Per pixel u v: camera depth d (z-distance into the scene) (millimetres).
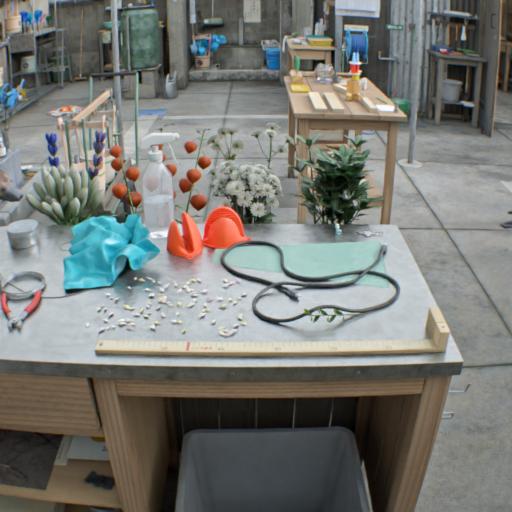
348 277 1280
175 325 1113
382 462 1560
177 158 4851
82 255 1291
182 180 1737
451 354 1020
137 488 1196
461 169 4681
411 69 6137
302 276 1269
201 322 1123
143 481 1350
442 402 1075
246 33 8671
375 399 1700
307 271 1305
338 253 1384
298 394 1057
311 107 3194
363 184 1683
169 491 1770
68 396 1042
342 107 3104
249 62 8774
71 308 1163
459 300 2814
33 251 1397
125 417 1118
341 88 3613
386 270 1308
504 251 3306
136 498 1201
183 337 1078
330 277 1269
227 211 1415
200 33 8668
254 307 1157
